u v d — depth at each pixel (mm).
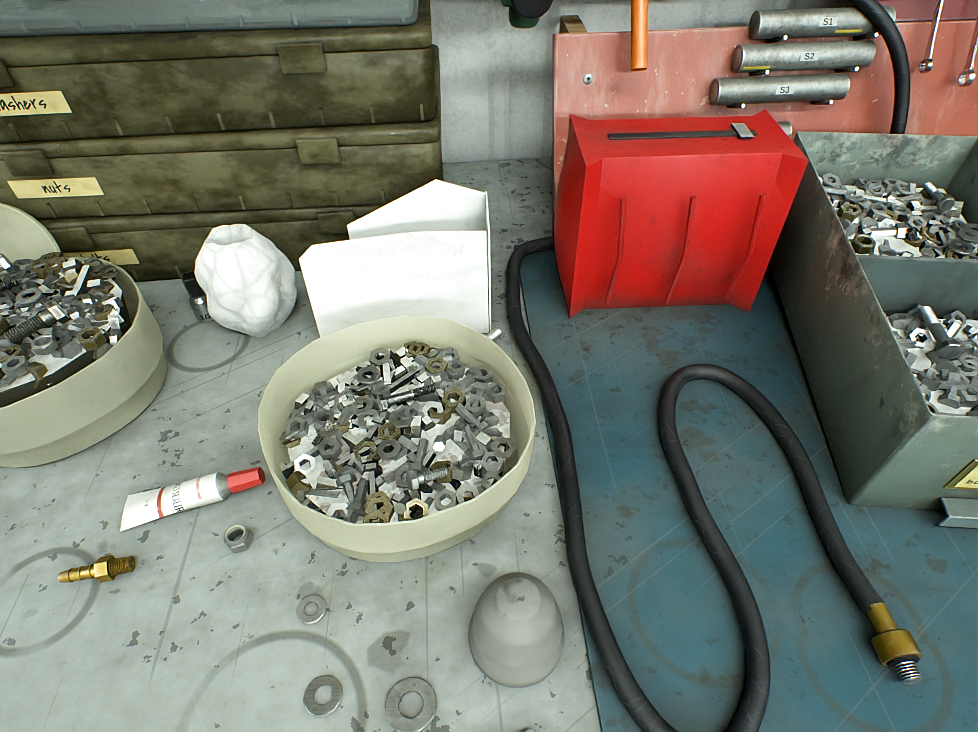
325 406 409
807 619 343
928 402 375
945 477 360
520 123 722
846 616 344
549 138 733
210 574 369
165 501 391
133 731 310
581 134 454
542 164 714
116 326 422
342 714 315
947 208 482
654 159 431
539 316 524
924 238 469
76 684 326
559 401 444
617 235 466
